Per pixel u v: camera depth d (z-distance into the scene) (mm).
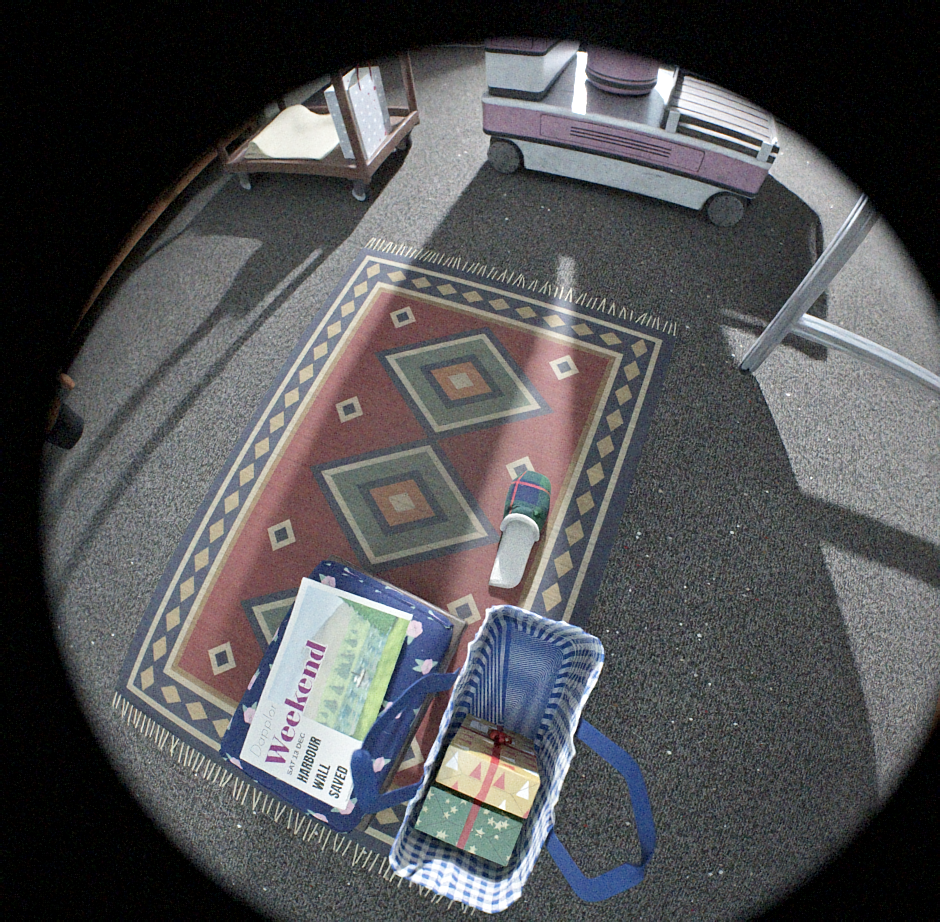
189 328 1105
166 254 1210
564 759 545
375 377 1035
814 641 847
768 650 845
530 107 1015
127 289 1174
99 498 958
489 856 560
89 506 952
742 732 799
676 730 804
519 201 1222
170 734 800
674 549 909
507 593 881
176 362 1072
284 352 1069
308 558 906
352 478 958
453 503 939
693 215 1207
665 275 1130
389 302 1103
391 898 716
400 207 1222
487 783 556
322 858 736
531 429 989
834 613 863
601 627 864
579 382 1024
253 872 721
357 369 1042
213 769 782
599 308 1095
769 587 883
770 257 1159
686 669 838
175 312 1127
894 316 1106
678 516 930
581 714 817
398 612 611
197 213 1266
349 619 615
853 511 929
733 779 774
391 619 610
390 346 1061
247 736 570
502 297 1102
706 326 1079
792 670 832
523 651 844
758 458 969
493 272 1135
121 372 1071
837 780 762
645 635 859
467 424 994
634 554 907
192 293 1146
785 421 997
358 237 1187
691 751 792
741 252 1162
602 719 813
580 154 1111
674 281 1124
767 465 964
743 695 820
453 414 1002
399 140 1165
